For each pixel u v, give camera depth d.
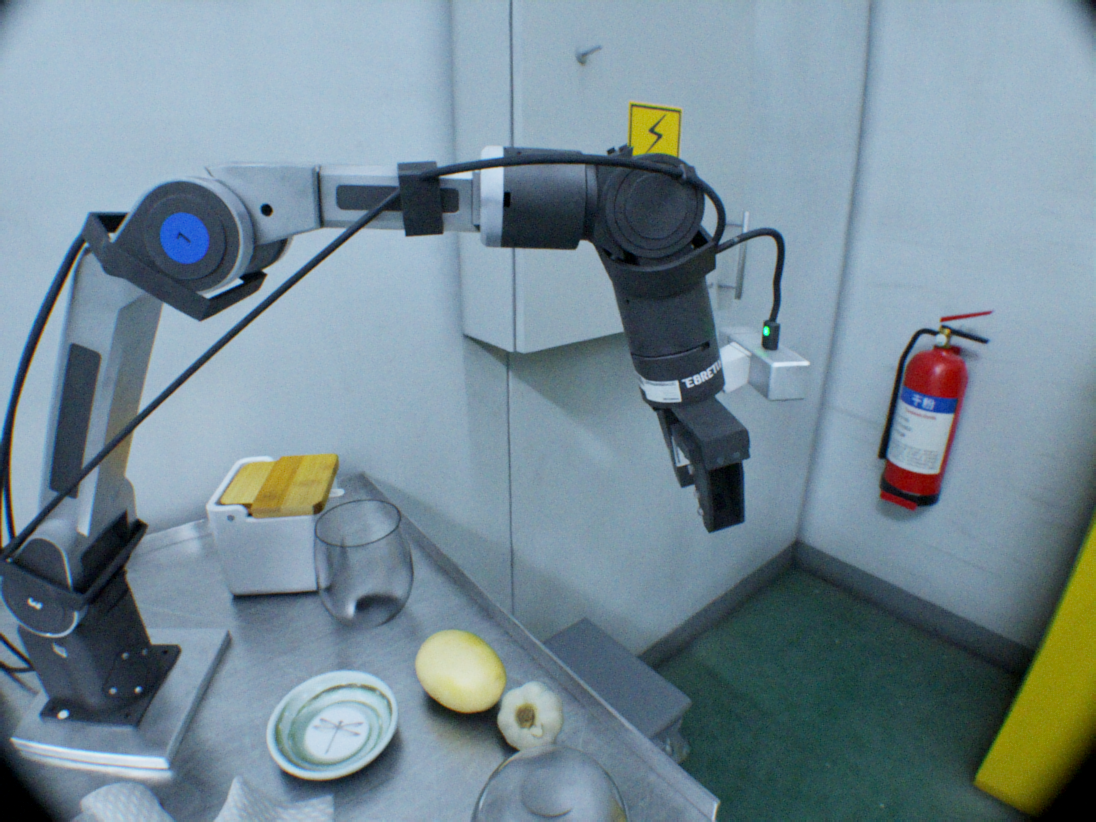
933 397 1.298
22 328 0.511
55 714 0.384
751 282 1.288
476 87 0.690
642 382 0.378
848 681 1.412
